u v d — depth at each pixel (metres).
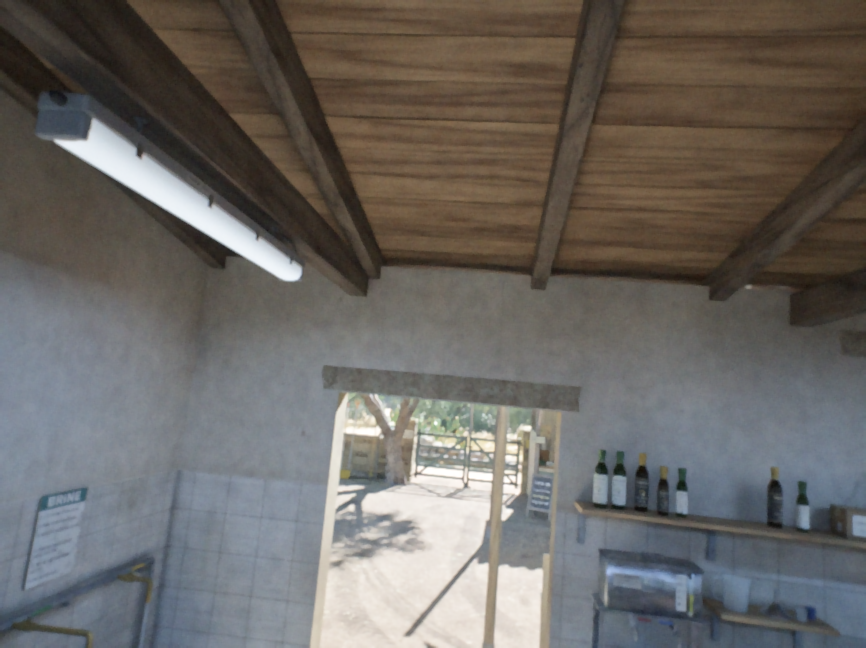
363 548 8.431
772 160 2.176
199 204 1.497
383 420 15.103
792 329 3.101
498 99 2.003
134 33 1.196
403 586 6.895
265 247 1.920
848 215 2.490
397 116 2.150
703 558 2.991
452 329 3.295
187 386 3.374
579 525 3.067
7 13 0.975
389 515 10.949
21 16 0.979
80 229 2.458
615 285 3.229
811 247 2.789
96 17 1.090
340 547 8.376
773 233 2.471
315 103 2.084
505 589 7.143
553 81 1.892
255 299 3.447
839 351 3.062
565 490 3.107
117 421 2.785
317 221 2.403
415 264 3.489
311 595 3.174
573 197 2.567
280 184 1.991
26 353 2.229
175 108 1.352
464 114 2.098
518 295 3.280
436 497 13.484
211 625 3.209
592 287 3.241
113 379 2.732
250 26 1.609
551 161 2.321
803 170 2.219
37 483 2.331
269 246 1.954
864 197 2.353
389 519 10.588
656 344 3.163
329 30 1.786
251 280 3.467
